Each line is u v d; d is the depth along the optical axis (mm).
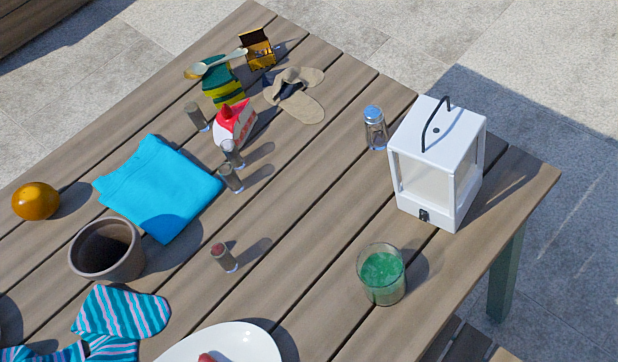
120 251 1121
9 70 2596
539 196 1073
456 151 901
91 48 2611
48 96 2478
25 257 1164
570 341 1638
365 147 1192
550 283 1732
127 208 1162
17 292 1124
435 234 1082
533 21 2323
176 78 1383
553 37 2261
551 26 2294
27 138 2362
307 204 1135
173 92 1359
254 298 1043
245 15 1474
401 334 969
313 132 1234
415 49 2337
